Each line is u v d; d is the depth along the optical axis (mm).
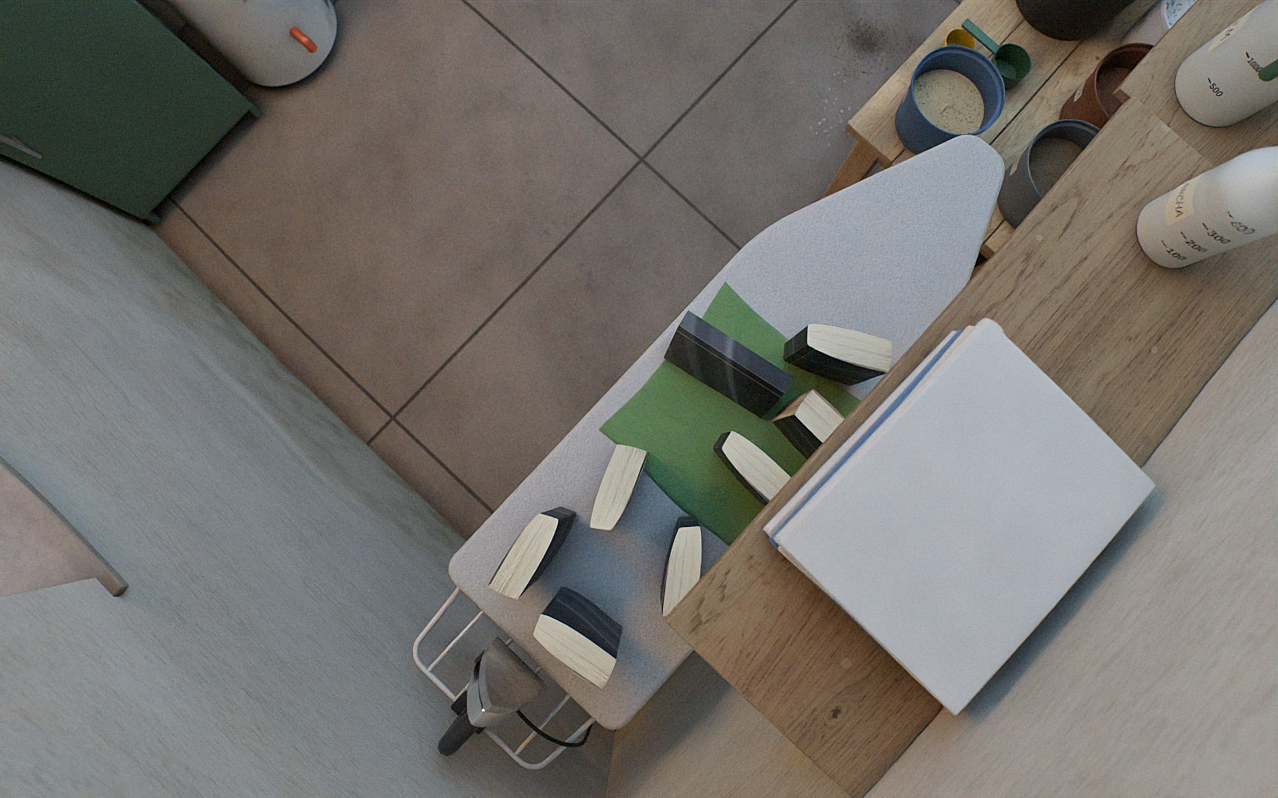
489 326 1997
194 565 908
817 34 2077
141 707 655
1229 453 576
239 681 795
